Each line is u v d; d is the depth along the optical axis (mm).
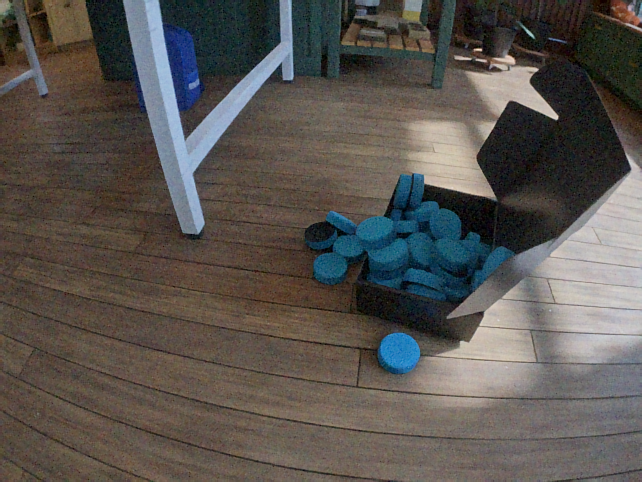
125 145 1319
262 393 612
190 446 532
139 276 812
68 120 1582
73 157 1270
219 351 674
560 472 472
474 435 544
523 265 436
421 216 775
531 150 648
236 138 1323
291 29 1622
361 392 616
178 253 871
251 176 1125
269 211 994
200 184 1095
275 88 1737
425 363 656
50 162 1253
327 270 799
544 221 496
